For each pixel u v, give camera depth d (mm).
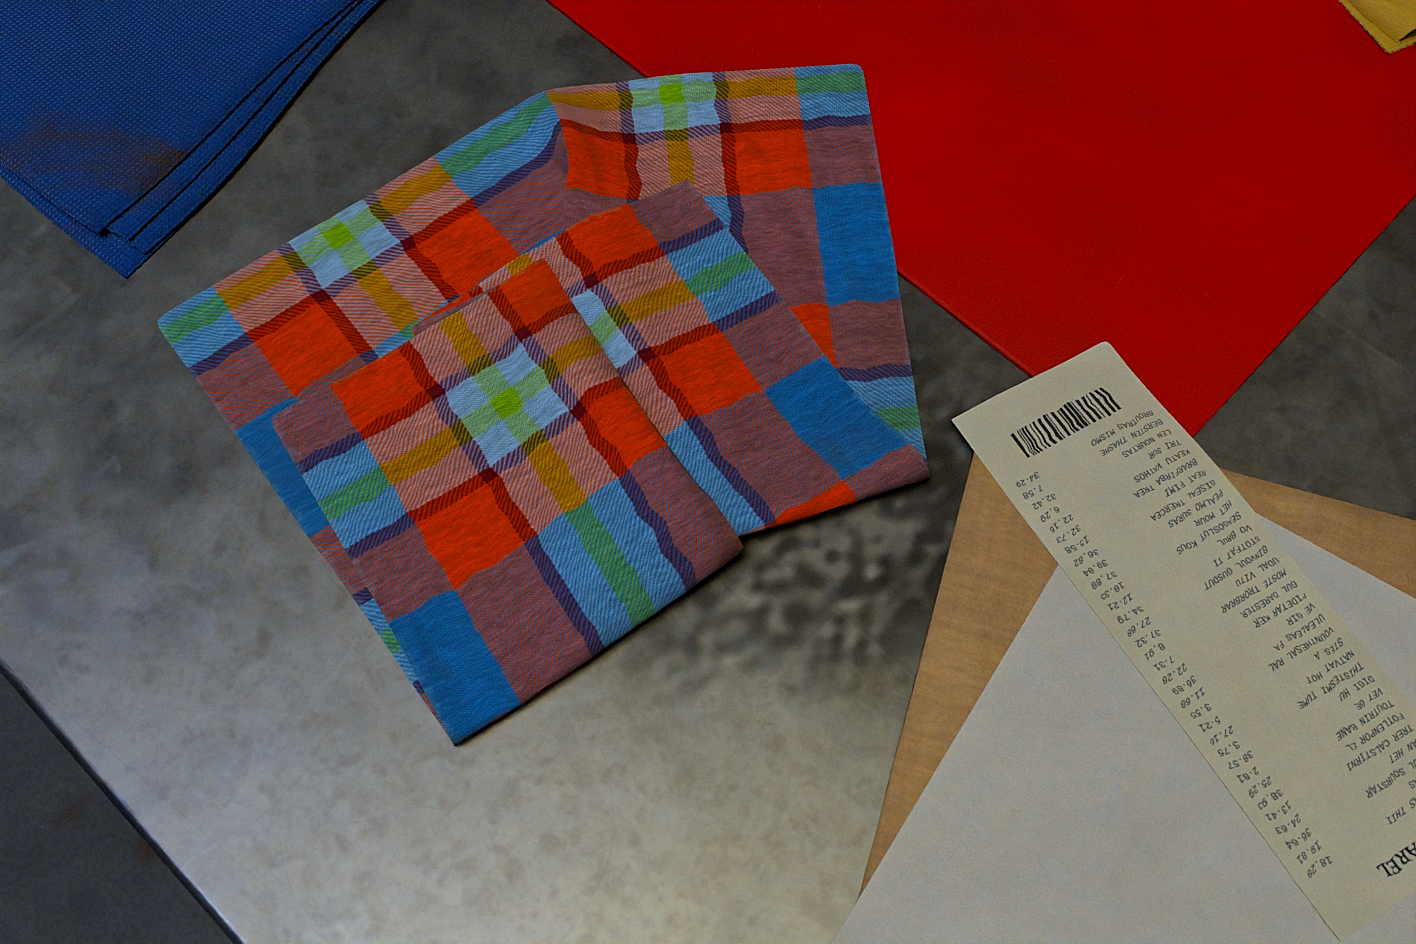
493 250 498
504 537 451
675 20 538
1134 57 530
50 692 435
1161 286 489
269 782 424
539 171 511
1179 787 414
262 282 493
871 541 454
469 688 427
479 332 480
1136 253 495
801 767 425
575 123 509
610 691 434
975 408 467
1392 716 421
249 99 519
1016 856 407
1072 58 530
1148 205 503
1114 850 407
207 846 416
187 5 536
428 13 543
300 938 405
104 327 487
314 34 531
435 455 464
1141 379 475
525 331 476
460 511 456
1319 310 487
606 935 405
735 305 486
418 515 456
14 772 1346
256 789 423
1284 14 538
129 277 496
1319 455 465
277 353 481
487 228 501
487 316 482
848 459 452
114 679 437
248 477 464
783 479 450
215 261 498
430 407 470
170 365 481
